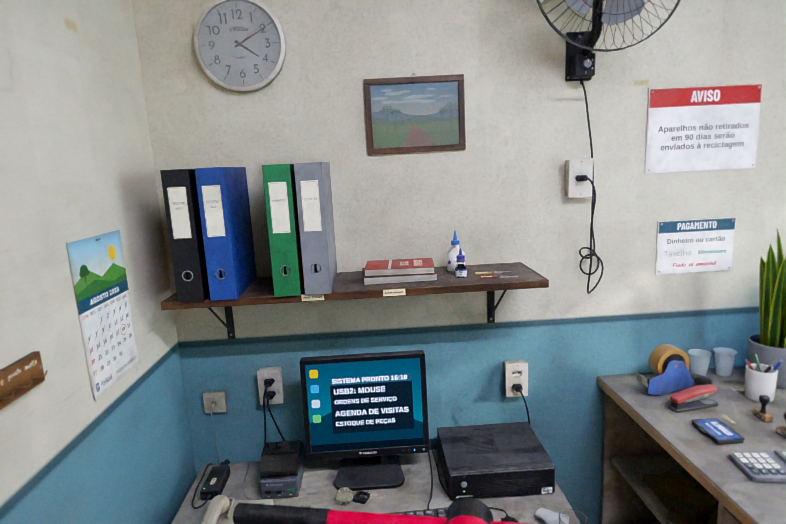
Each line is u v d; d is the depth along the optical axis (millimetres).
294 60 1536
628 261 1700
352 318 1696
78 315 1132
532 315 1722
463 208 1643
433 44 1544
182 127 1558
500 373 1756
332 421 1555
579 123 1608
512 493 1465
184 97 1542
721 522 1192
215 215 1337
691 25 1566
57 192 1082
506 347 1739
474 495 1461
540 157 1623
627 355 1764
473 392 1766
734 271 1723
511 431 1653
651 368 1632
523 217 1657
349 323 1699
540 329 1732
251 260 1590
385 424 1563
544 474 1458
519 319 1722
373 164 1604
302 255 1368
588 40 1463
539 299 1712
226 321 1677
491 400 1774
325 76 1548
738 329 1764
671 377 1592
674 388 1600
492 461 1495
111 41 1353
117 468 1260
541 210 1655
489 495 1463
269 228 1349
